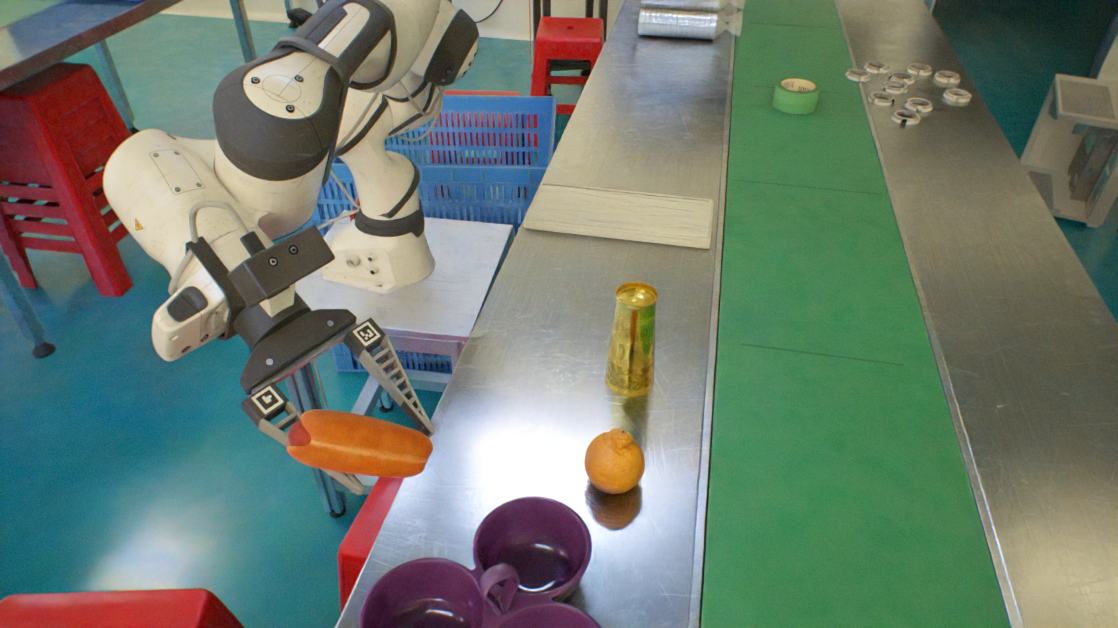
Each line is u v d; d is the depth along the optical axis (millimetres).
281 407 633
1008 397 1003
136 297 2443
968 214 1374
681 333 1103
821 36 2134
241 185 668
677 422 964
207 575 1655
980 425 963
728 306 1151
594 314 1137
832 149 1574
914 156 1555
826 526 838
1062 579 790
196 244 621
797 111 1705
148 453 1928
